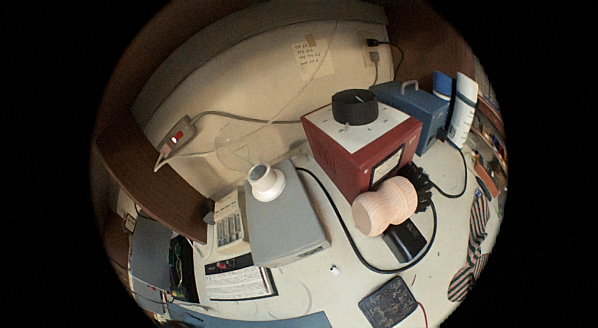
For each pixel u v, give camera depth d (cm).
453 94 11.7
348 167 13.3
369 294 10.2
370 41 20.0
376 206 10.5
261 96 25.5
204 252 22.1
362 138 13.2
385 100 21.9
